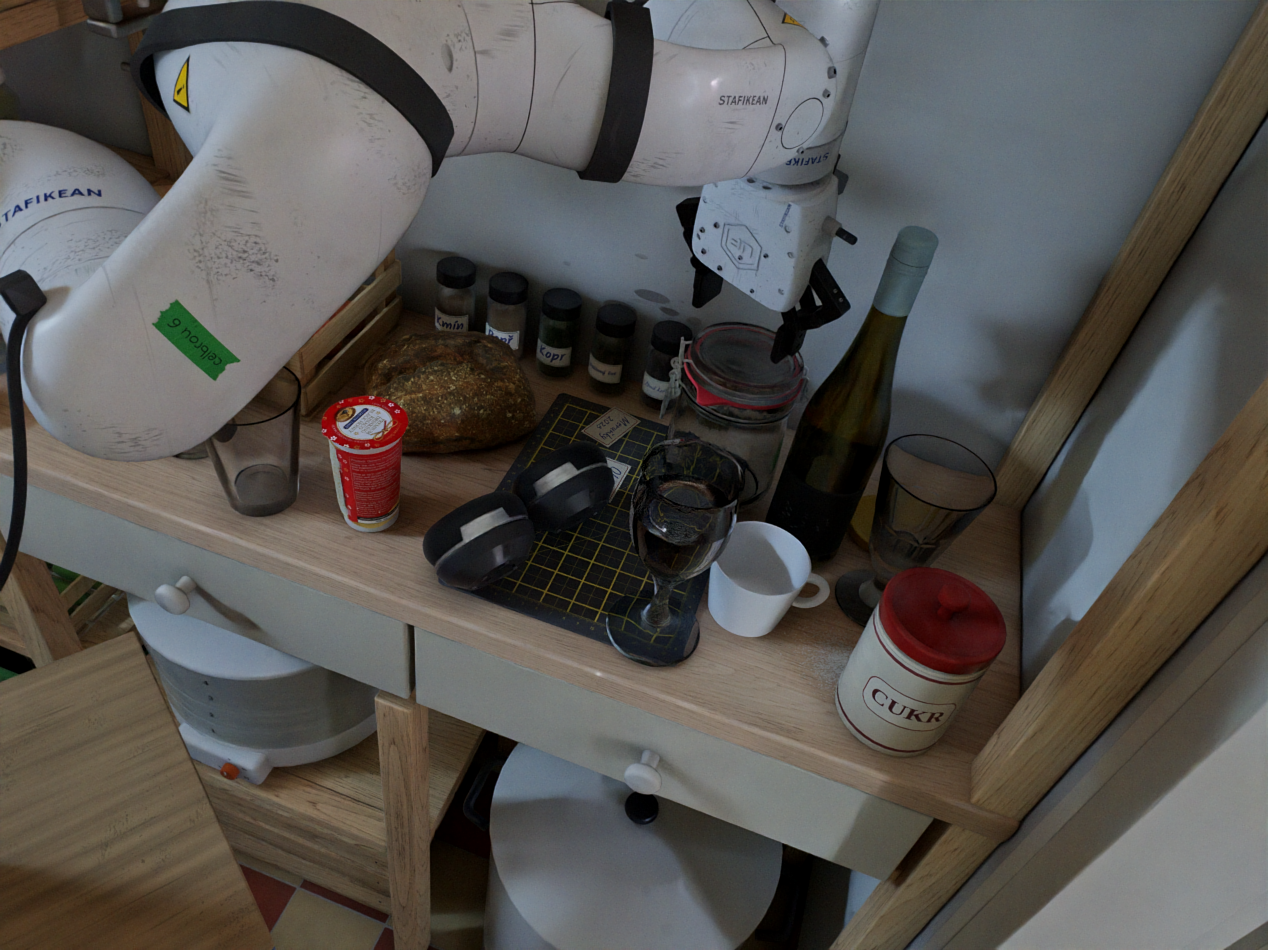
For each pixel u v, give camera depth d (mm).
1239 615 500
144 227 330
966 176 800
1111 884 581
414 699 915
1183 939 592
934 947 797
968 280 857
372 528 828
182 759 719
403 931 1295
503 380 908
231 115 327
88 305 333
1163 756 529
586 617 789
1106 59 714
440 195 985
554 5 429
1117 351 832
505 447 939
